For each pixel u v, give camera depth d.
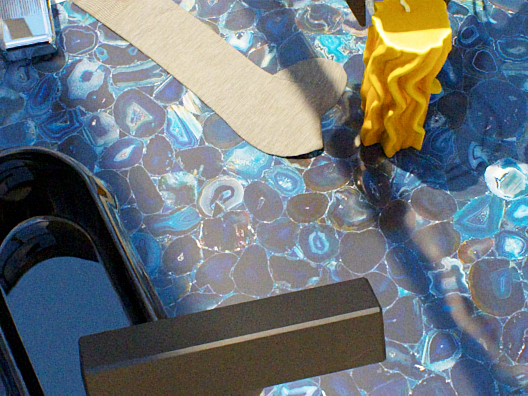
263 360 0.474
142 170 0.996
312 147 0.998
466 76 1.045
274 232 0.970
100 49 1.054
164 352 0.465
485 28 1.070
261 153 1.005
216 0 1.082
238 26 1.068
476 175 0.997
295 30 1.066
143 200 0.983
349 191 0.989
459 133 1.017
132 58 1.050
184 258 0.958
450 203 0.984
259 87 1.030
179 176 0.994
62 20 1.069
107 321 0.923
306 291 0.490
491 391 0.907
